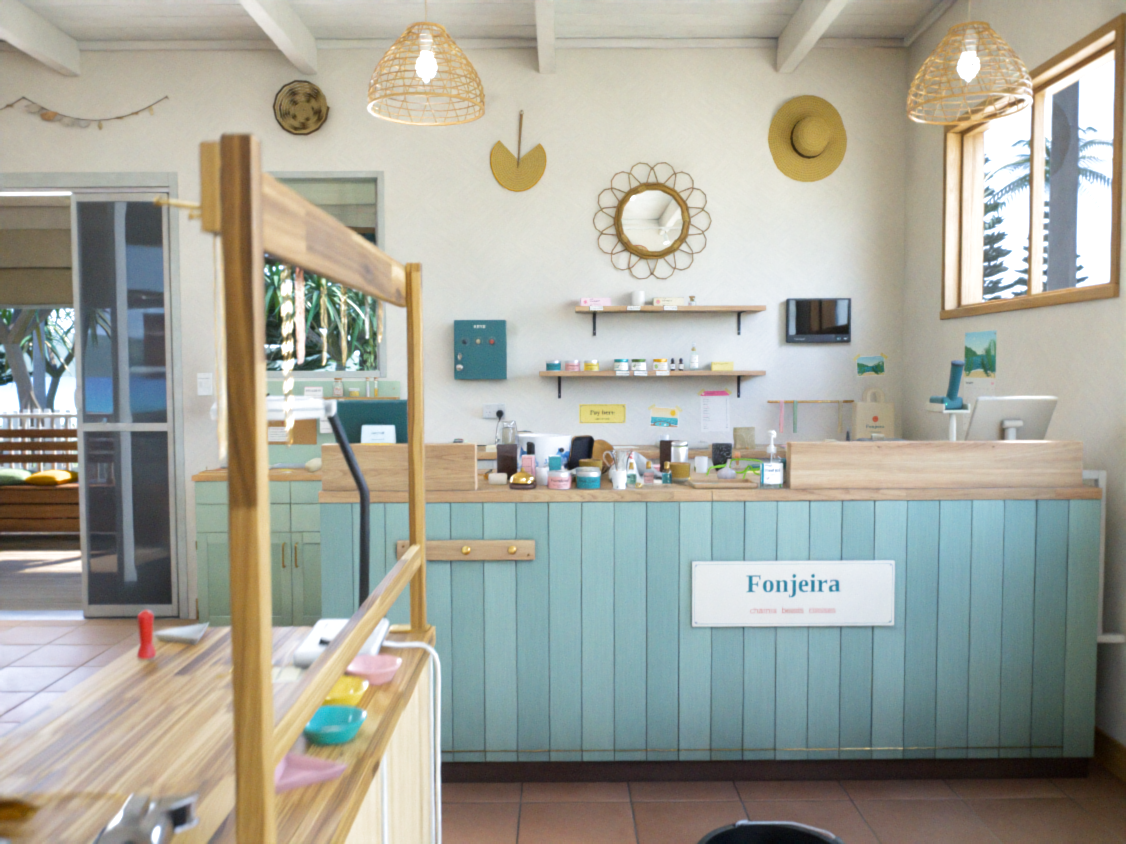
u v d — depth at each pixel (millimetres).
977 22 3071
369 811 976
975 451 2894
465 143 4805
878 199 4828
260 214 641
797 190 4824
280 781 892
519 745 2934
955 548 2907
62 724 1040
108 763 936
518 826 2678
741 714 2931
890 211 4832
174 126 4794
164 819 725
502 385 4870
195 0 4243
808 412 4883
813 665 2924
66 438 7629
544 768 2956
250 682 644
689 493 2891
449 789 2913
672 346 4863
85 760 944
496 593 2907
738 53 4787
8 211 7494
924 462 2895
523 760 2936
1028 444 2893
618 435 4886
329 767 911
